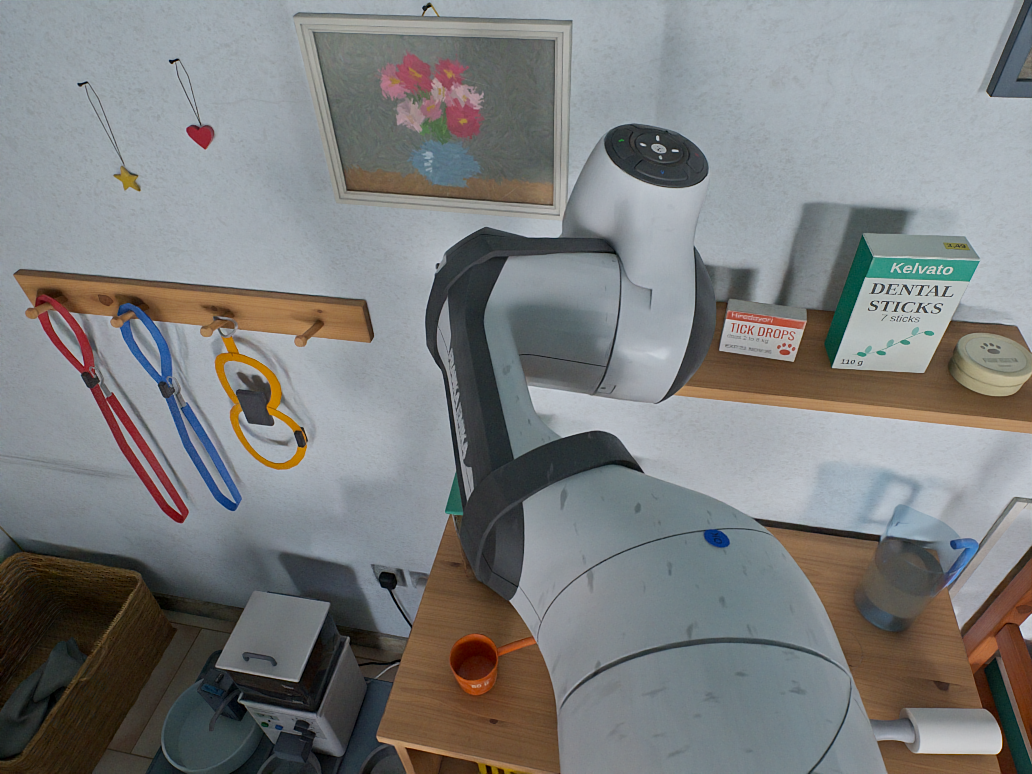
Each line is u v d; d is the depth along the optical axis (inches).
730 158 29.37
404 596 63.01
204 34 30.30
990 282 30.84
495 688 37.55
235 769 62.92
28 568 70.92
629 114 28.96
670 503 10.57
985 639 45.78
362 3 28.06
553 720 36.18
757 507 44.57
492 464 11.61
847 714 8.28
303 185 34.66
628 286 16.18
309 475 52.52
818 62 26.18
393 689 37.73
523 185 31.93
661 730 7.98
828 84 26.63
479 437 12.21
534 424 12.31
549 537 10.57
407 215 34.63
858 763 7.82
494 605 41.24
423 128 30.98
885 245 26.74
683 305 16.28
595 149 17.16
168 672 70.47
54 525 67.63
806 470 41.35
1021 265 30.02
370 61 29.36
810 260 31.87
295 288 39.58
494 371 13.53
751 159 29.22
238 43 30.27
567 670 9.68
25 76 33.58
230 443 51.71
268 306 39.97
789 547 43.42
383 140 31.78
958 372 29.20
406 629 67.72
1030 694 40.66
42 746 56.91
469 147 31.17
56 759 58.62
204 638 73.10
